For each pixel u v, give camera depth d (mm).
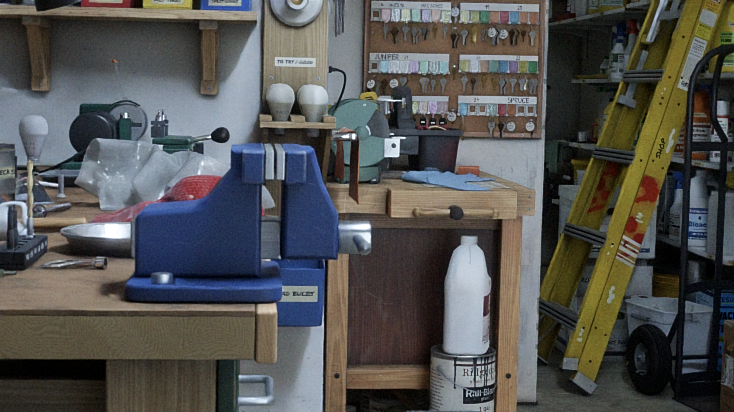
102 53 2802
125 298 1065
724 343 4286
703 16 4618
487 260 3481
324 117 2630
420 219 3415
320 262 2845
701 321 4744
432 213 3169
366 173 3398
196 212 1084
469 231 3469
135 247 1085
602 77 6764
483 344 3225
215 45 2804
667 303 5041
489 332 3500
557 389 4689
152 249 1084
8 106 2794
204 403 1054
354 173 3072
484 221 3431
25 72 2790
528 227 4378
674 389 4562
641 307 4848
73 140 2401
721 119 4849
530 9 4288
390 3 4243
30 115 2645
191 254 1087
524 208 3299
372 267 3454
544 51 4327
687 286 4543
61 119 2807
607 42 7337
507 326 3416
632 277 5182
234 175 1084
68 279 1161
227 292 1048
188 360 1050
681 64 4609
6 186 2033
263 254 1111
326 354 3378
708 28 4623
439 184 3359
